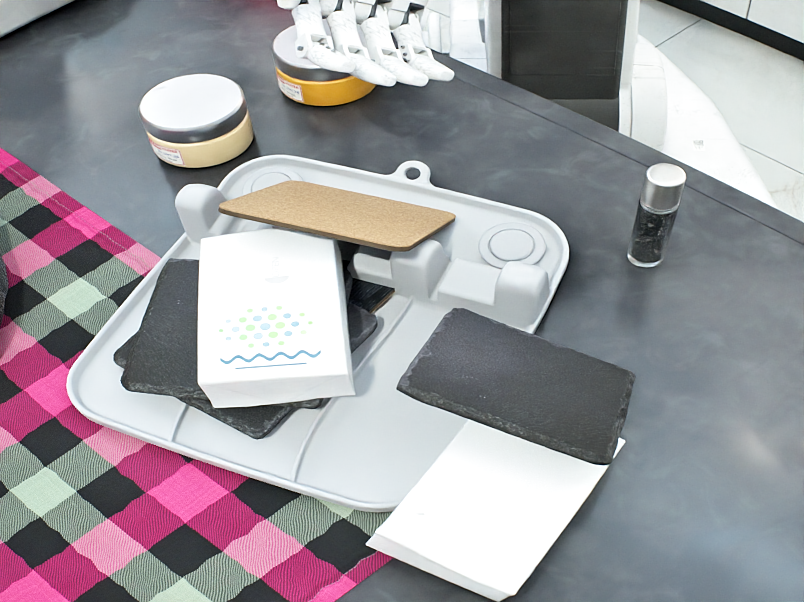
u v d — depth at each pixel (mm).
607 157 641
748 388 529
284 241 532
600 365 530
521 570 439
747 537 474
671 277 579
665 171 519
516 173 636
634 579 465
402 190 604
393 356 549
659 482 498
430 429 519
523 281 521
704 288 572
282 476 505
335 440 517
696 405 525
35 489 509
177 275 565
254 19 754
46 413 539
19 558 484
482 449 471
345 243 588
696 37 1983
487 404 464
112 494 506
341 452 513
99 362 554
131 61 730
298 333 497
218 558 482
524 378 495
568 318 564
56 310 584
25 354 565
